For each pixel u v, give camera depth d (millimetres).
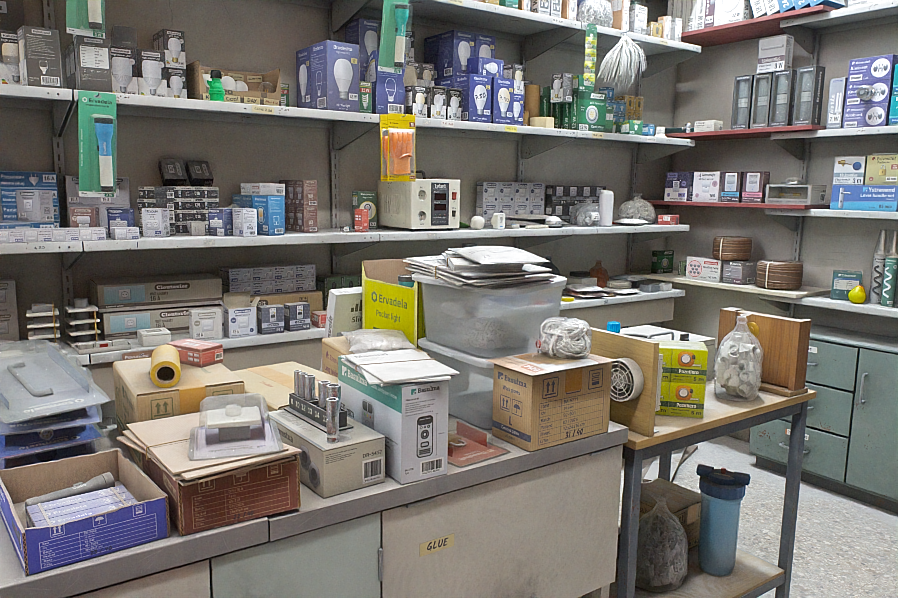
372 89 2683
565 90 3148
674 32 3525
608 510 1651
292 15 2769
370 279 1958
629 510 1715
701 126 3623
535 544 1527
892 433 2994
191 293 2487
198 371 1484
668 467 2539
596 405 1567
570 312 3346
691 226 4088
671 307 3770
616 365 1766
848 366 3119
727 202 3557
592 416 1564
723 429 1890
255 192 2513
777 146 3636
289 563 1192
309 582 1219
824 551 2719
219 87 2337
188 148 2616
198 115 2600
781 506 3105
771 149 3664
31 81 2004
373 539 1283
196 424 1282
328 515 1214
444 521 1374
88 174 2107
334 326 1979
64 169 2381
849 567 2605
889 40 3179
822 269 3500
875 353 3024
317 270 2976
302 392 1406
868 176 3044
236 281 2617
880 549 2741
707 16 3543
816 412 3251
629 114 3770
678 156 4121
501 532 1465
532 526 1515
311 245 2945
